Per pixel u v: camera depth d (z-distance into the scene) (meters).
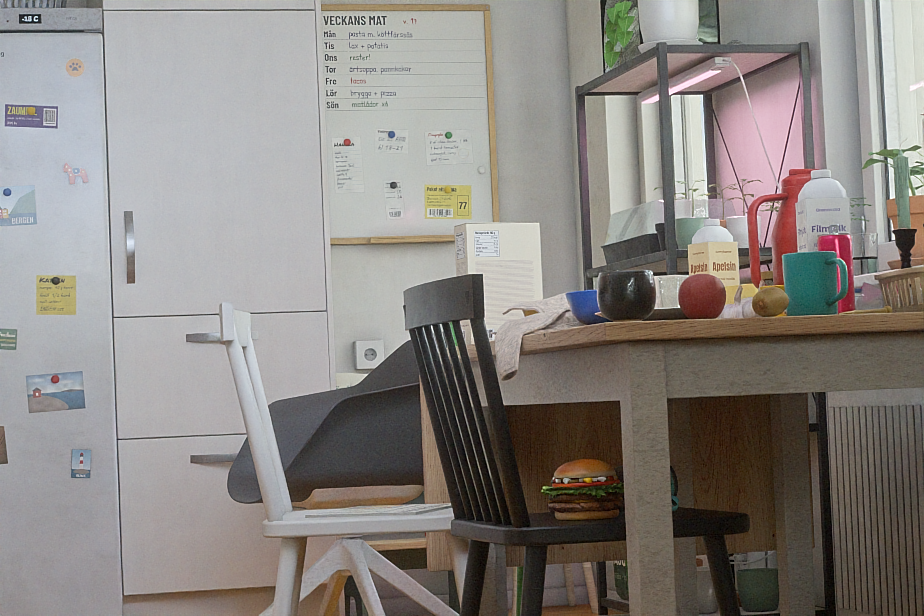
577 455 4.286
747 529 3.269
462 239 4.165
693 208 4.917
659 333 3.072
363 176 6.663
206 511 5.907
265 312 5.976
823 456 4.883
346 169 6.651
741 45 4.891
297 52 6.030
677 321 3.080
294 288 5.994
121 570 5.868
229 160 5.971
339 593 5.259
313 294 6.006
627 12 4.946
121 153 5.903
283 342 5.980
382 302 6.668
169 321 5.910
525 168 6.796
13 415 5.754
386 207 6.674
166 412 5.896
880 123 4.820
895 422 4.342
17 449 5.752
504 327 3.590
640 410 3.112
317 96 6.037
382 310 6.667
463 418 3.347
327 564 5.104
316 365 5.998
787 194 3.539
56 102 5.822
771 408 4.319
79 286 5.811
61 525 5.768
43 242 5.795
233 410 5.938
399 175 6.689
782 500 4.277
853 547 4.573
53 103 5.820
